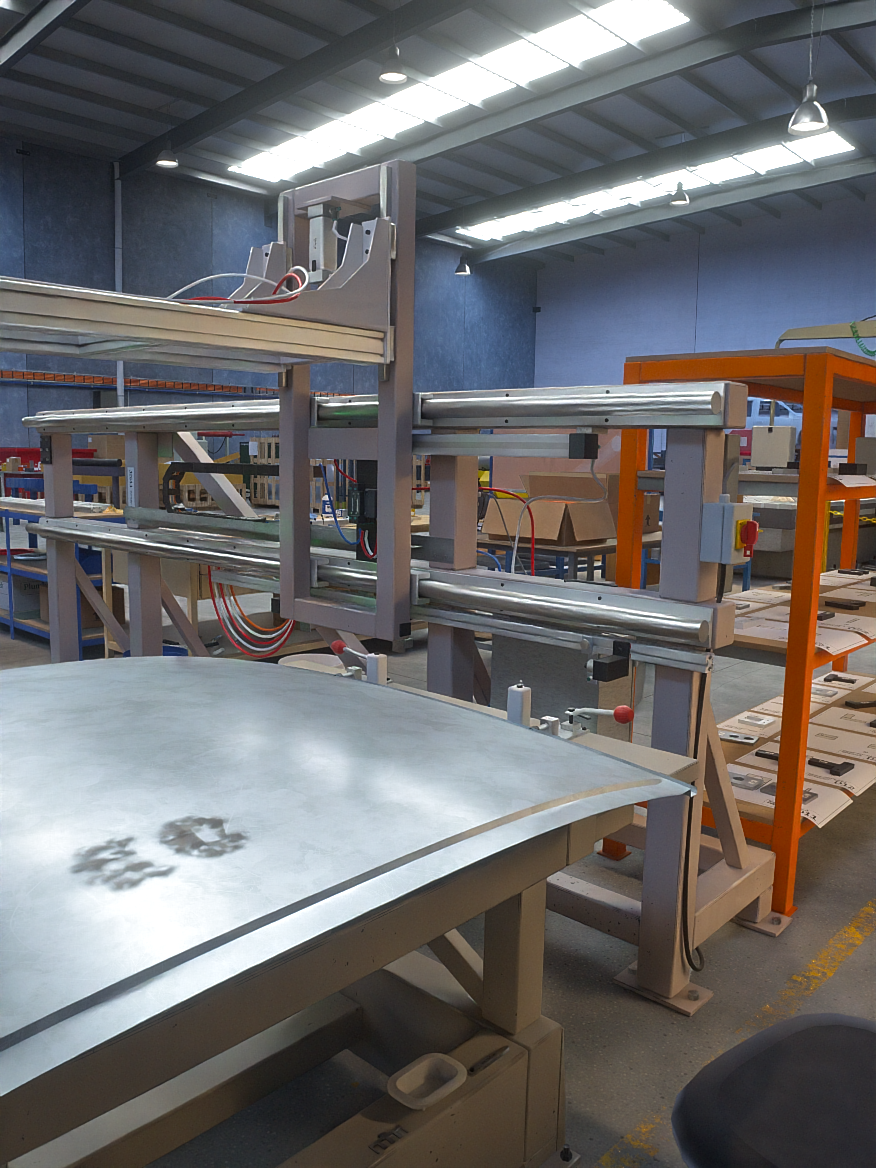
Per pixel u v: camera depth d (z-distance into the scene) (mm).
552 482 5893
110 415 3612
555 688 2464
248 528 3031
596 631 2359
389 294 2341
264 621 6016
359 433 2606
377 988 1816
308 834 1012
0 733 1278
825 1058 1271
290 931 842
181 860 933
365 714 1483
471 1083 1466
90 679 1633
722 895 2344
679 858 2138
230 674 1737
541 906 1606
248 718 1395
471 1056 1535
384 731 1391
